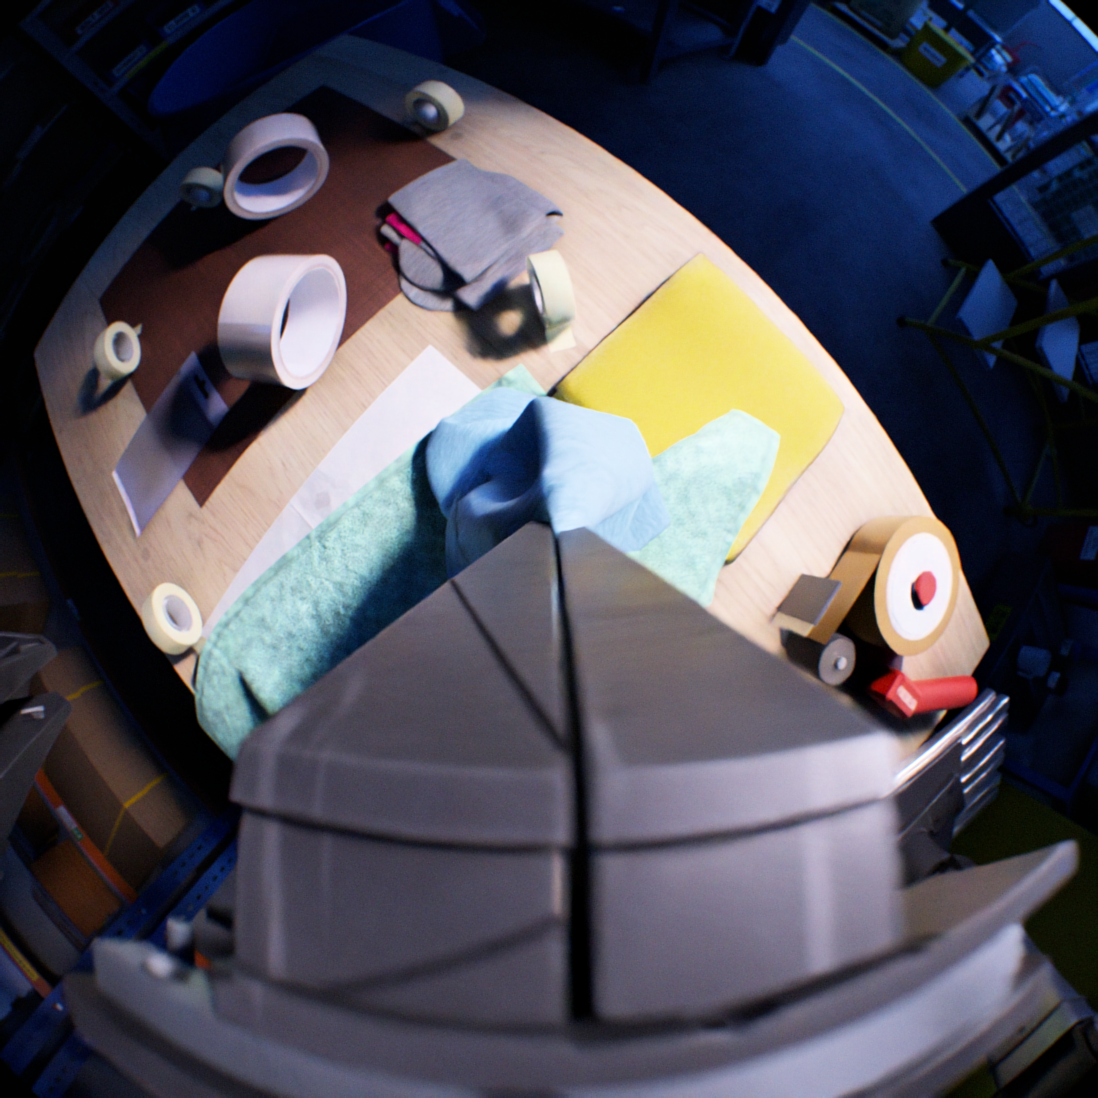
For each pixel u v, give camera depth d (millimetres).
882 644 293
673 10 655
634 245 314
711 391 309
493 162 304
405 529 318
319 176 276
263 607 317
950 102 1050
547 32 1018
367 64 285
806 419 310
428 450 299
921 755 338
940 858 244
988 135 967
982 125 960
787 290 1124
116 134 448
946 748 308
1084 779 512
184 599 307
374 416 316
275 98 282
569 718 56
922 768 308
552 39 1024
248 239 298
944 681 309
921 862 256
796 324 321
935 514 1182
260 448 314
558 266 260
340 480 318
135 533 312
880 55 1024
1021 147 819
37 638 98
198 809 1015
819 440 313
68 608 966
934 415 1163
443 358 315
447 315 313
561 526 106
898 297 1134
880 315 1137
